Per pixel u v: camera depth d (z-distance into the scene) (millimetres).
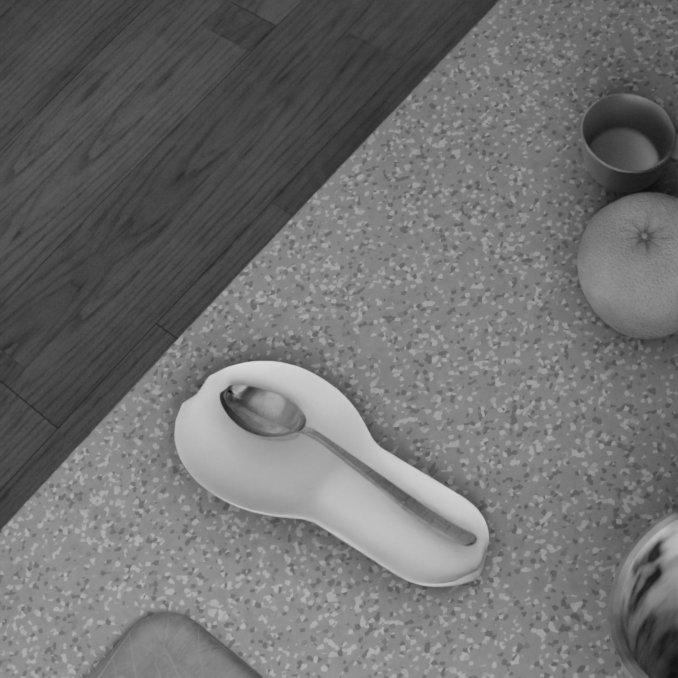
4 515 1923
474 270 809
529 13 885
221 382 796
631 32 861
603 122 813
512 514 737
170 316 2009
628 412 748
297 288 830
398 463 753
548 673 695
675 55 846
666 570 635
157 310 2019
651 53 850
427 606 725
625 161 813
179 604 756
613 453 740
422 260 820
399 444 770
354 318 812
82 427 1959
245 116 2143
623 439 742
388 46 2144
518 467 749
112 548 780
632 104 806
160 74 2222
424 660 712
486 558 730
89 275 2074
